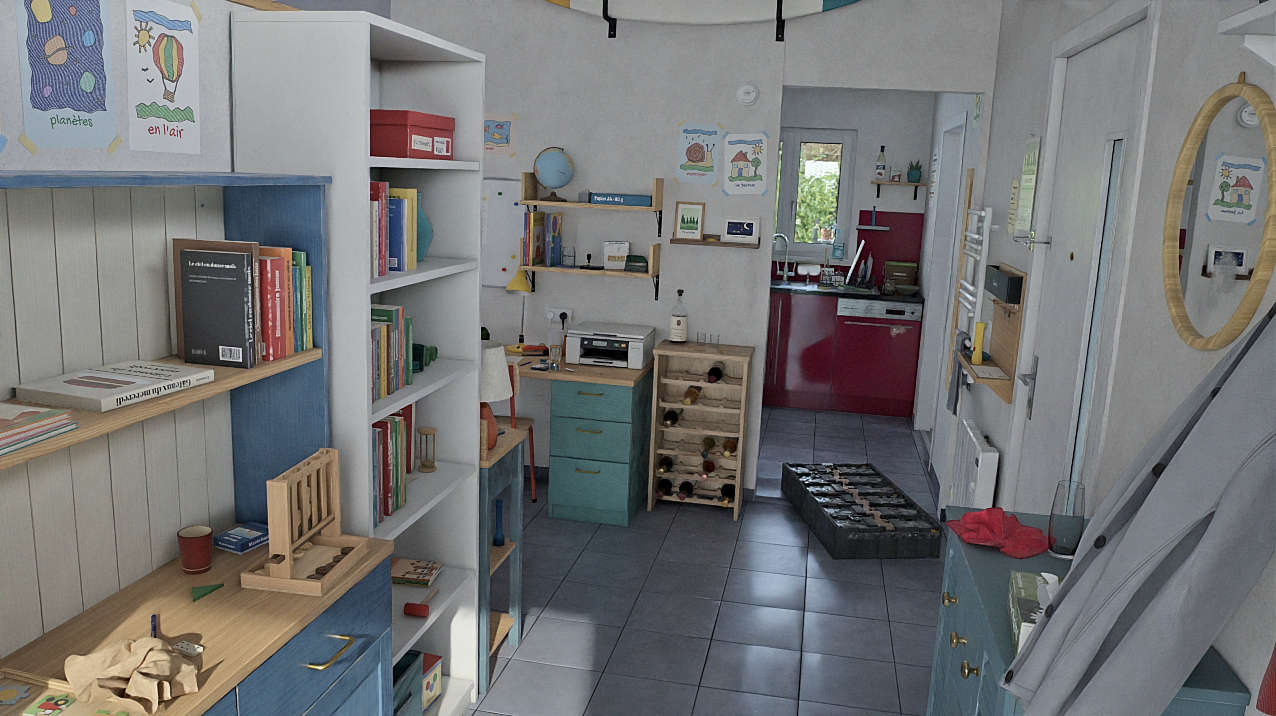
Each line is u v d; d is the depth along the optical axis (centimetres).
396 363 234.0
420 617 255.2
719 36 457.2
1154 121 213.5
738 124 462.9
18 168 149.4
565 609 363.4
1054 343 302.5
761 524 463.0
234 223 200.7
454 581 278.6
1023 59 372.0
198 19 189.6
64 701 139.0
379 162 205.5
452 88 262.3
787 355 688.6
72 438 133.6
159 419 185.6
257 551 199.4
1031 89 352.9
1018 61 382.2
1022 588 165.2
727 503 464.0
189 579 184.3
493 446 297.5
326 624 182.2
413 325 277.2
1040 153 330.1
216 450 204.8
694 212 473.2
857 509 446.8
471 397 277.7
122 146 172.1
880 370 677.5
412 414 269.5
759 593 385.3
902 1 438.3
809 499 462.3
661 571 402.7
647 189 477.2
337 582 186.8
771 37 452.6
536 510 468.0
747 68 457.3
